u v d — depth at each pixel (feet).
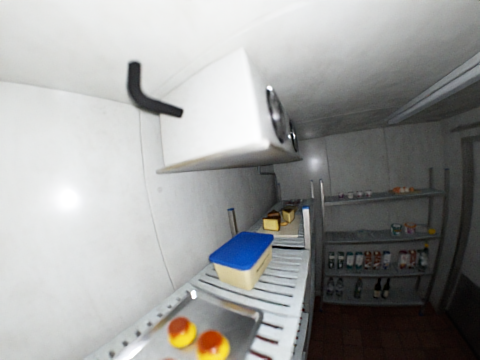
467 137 1.971
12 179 0.478
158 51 0.793
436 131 2.979
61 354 0.449
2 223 0.400
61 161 0.784
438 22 0.409
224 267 1.480
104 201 1.085
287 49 0.965
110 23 0.470
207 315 1.093
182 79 1.185
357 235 4.222
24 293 0.418
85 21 0.392
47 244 0.637
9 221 0.440
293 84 1.527
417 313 2.929
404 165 3.707
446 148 2.803
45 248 0.619
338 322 3.993
